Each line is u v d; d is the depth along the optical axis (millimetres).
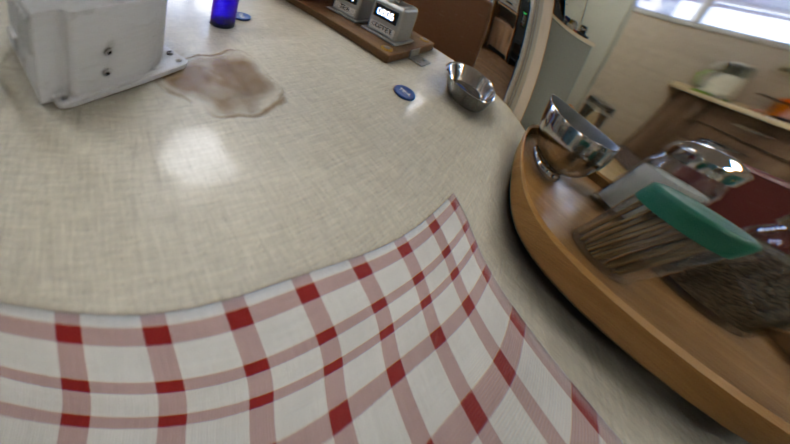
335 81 245
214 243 111
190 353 53
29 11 185
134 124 196
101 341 60
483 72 1279
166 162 164
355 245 91
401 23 284
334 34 351
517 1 1118
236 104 218
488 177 60
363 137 170
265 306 72
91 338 61
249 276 91
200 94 232
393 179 126
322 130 184
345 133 178
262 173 153
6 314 65
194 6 430
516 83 488
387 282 53
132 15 216
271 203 131
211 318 71
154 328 68
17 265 92
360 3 356
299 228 112
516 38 1104
